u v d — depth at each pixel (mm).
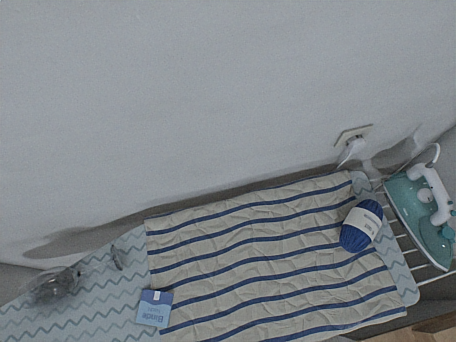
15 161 537
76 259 1253
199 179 818
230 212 871
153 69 424
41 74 384
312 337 752
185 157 684
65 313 775
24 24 322
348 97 625
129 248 835
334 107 648
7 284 1042
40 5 308
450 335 800
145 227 852
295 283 799
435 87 681
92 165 614
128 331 759
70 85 412
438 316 921
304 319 766
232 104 546
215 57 433
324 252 828
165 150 633
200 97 505
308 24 420
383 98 666
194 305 780
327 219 863
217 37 401
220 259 822
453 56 585
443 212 747
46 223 827
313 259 821
